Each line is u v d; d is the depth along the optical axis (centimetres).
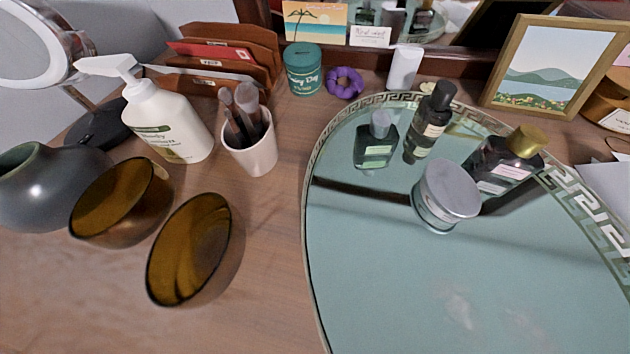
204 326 19.6
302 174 30.3
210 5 52.1
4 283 22.3
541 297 19.9
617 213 24.7
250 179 30.0
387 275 21.4
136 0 52.3
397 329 18.7
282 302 20.6
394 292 20.5
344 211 26.0
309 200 27.1
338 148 32.7
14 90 33.8
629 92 30.5
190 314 20.2
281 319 19.8
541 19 30.4
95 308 20.7
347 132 34.9
